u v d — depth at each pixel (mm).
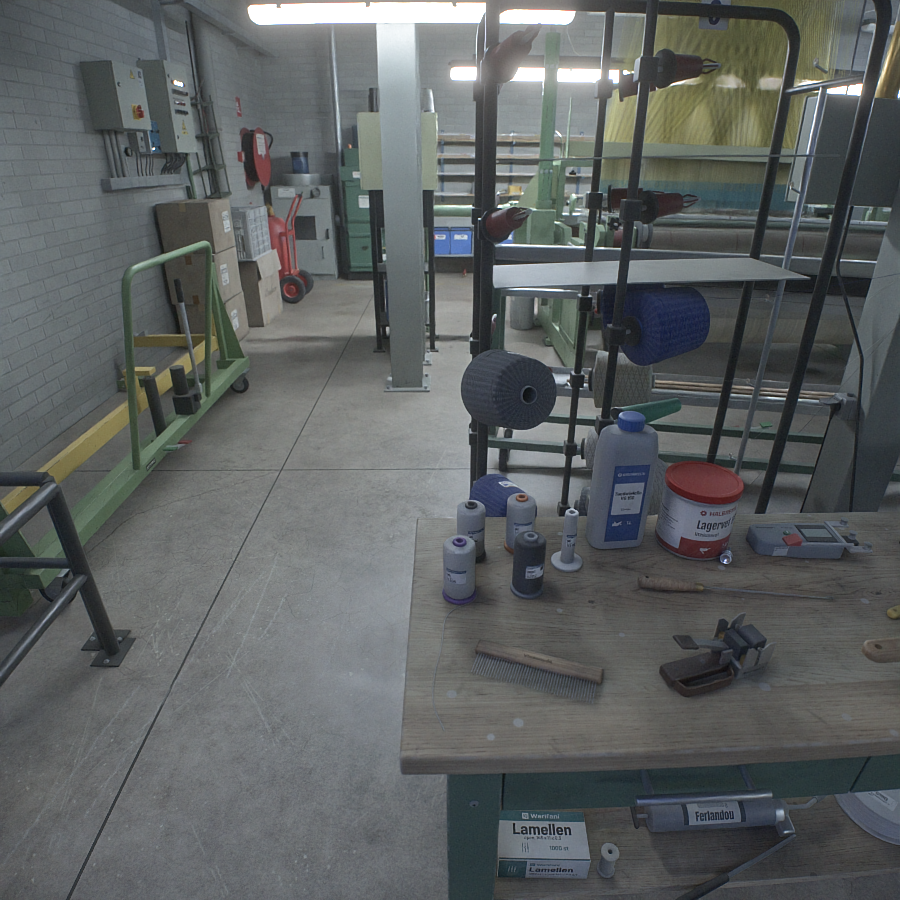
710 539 889
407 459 2945
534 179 4275
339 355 4498
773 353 4625
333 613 1944
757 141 4210
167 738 1503
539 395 1149
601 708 663
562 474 2810
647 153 4210
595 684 688
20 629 1846
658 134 4269
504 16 2673
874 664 713
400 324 3630
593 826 1076
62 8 3088
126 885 1173
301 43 6577
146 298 4169
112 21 3598
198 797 1359
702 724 641
